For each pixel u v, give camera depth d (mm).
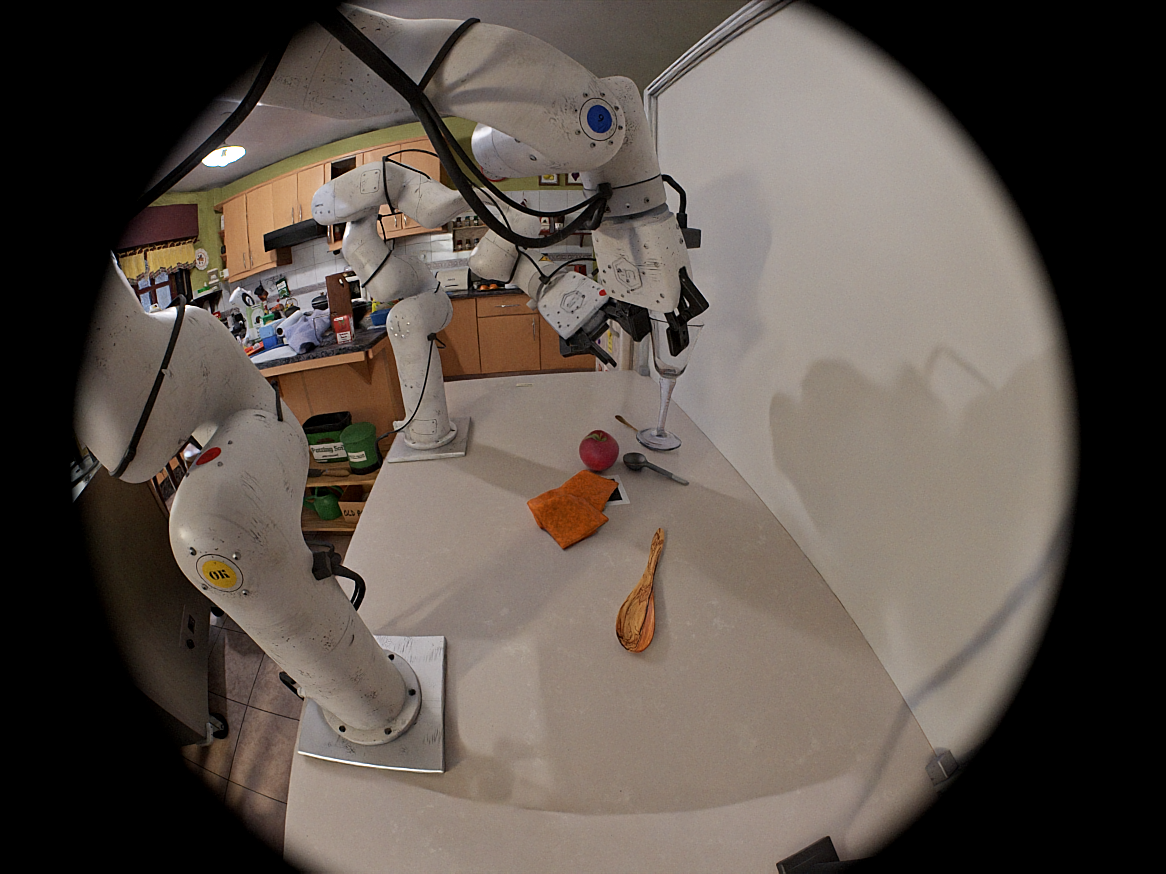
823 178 353
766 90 374
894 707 267
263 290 2723
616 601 469
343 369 1593
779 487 590
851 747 245
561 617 446
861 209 311
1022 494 164
